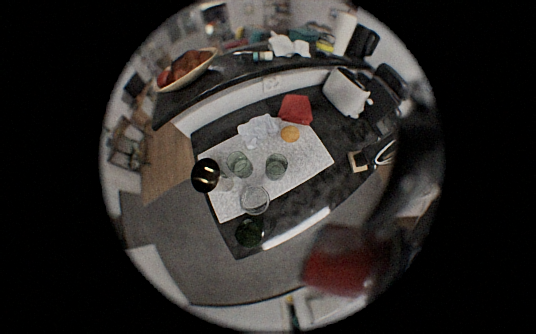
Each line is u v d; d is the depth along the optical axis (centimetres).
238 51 38.9
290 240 107.3
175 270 77.6
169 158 135.5
